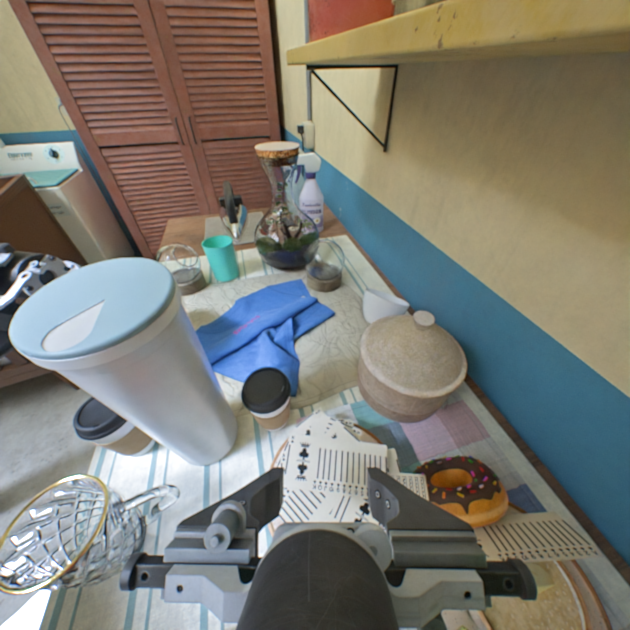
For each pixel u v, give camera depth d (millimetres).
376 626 72
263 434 403
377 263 777
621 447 291
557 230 309
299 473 293
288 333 526
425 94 465
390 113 562
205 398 281
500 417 431
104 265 224
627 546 304
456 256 470
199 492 348
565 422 344
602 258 274
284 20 1190
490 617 233
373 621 73
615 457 298
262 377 353
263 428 409
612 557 307
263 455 381
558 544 239
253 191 1774
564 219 300
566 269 308
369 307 522
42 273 292
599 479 319
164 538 314
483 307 435
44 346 166
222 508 131
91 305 190
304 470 294
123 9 1147
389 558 107
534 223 332
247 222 953
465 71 382
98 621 267
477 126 381
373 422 413
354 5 351
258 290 664
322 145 1034
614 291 270
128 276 213
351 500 281
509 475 357
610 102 246
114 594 281
